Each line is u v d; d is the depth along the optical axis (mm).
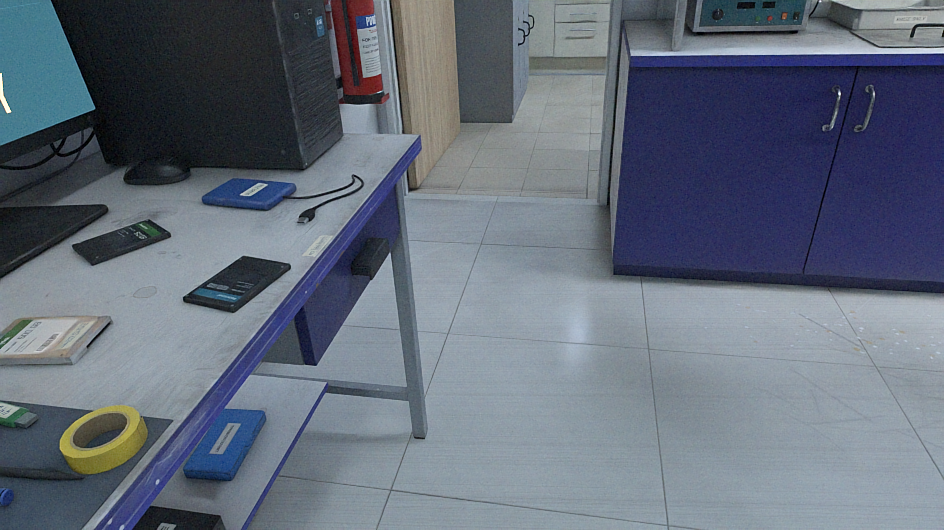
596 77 4751
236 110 965
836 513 1265
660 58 1688
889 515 1255
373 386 1457
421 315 1971
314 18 999
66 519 418
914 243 1834
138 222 834
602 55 4693
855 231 1849
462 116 3819
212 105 969
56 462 464
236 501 1162
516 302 2015
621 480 1363
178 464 494
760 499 1303
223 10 888
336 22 2046
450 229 2514
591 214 2580
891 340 1756
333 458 1456
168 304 658
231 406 1396
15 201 941
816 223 1862
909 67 1605
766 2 1843
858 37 1788
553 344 1807
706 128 1779
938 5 1965
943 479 1328
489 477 1386
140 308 654
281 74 922
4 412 504
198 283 695
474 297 2054
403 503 1335
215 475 1201
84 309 657
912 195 1766
